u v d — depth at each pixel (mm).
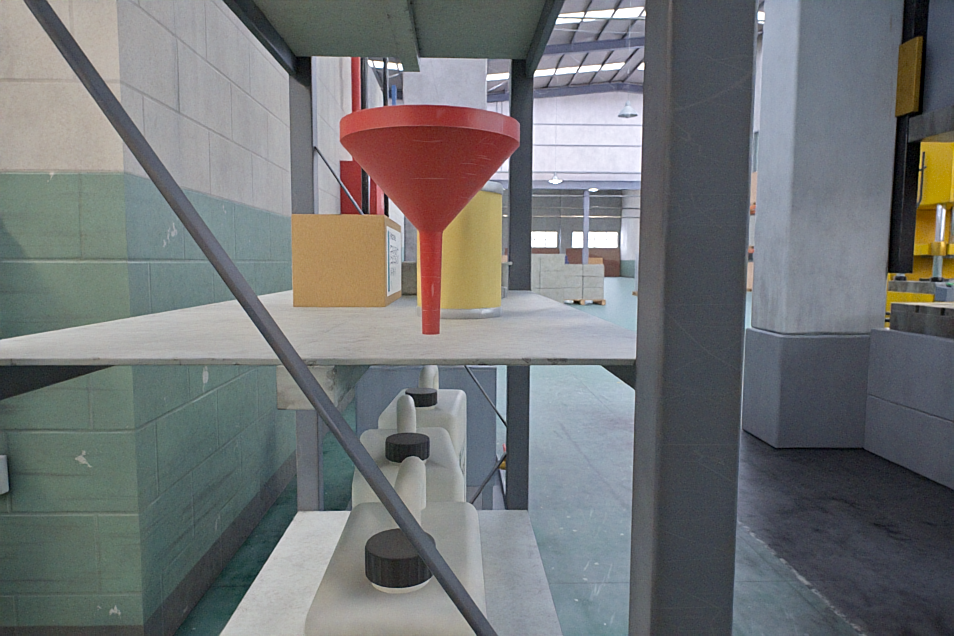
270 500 2537
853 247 3294
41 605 1496
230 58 2079
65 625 1502
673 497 289
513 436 1123
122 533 1486
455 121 362
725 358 284
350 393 4447
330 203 3729
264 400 2455
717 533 291
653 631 295
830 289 3310
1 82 1391
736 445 287
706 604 294
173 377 1665
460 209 417
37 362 316
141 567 1498
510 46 1002
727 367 284
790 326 3321
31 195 1414
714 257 280
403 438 669
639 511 313
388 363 321
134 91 1461
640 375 312
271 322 299
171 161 1651
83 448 1466
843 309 3321
